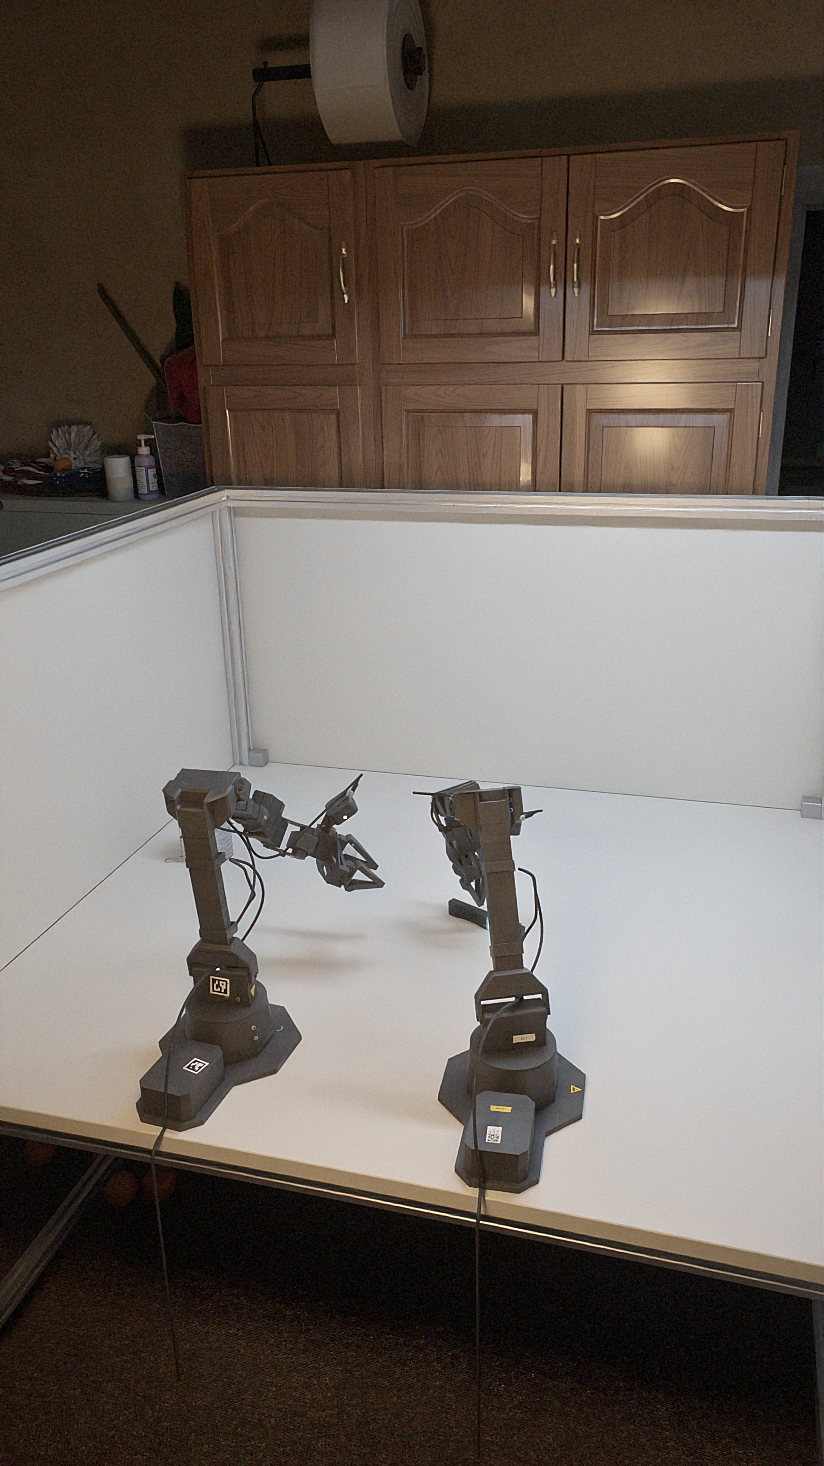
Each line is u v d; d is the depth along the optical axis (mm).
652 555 2358
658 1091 1592
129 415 3492
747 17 2681
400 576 2532
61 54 3171
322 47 2483
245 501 2530
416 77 2648
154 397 3216
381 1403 1991
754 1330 2116
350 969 1904
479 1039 1580
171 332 3359
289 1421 1964
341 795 1845
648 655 2436
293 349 2637
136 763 2320
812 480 6567
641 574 2379
